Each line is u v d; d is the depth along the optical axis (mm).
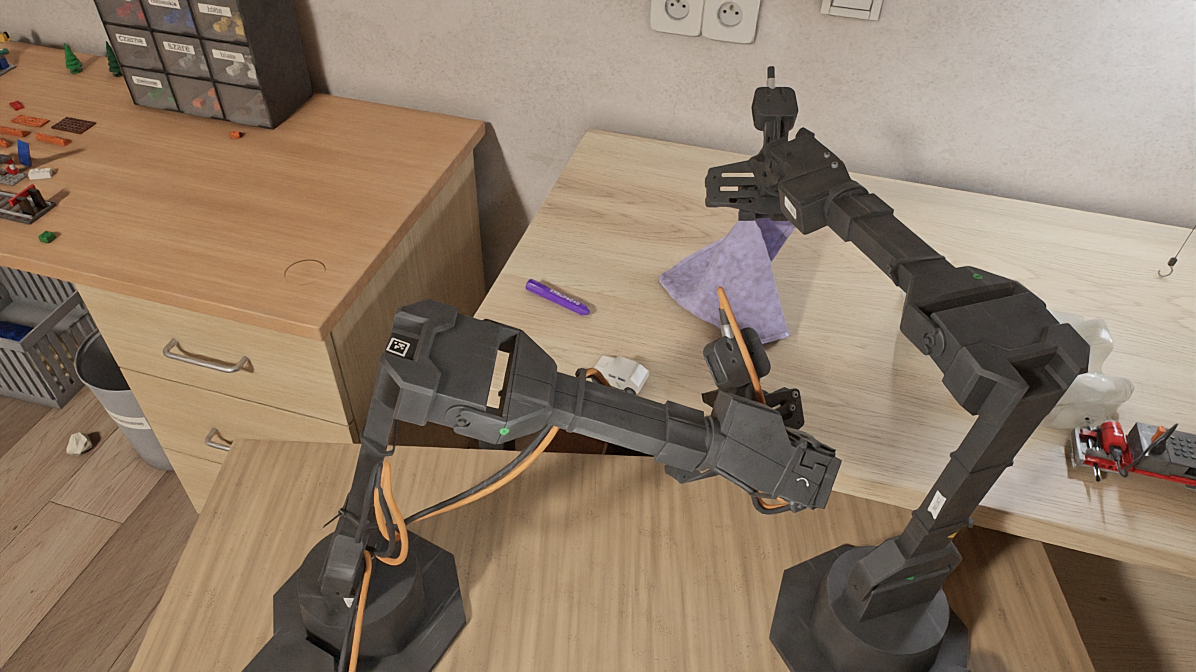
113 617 1603
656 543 992
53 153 1431
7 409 1983
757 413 666
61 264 1211
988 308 627
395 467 1069
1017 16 1176
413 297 1446
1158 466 898
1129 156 1257
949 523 729
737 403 665
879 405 1005
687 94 1403
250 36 1385
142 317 1283
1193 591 1174
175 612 920
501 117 1544
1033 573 970
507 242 1746
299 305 1153
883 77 1288
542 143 1555
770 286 1064
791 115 929
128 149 1444
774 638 898
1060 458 949
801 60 1308
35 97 1574
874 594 796
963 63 1239
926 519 726
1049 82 1221
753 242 1065
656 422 665
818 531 1007
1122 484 924
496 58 1465
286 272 1205
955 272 668
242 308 1147
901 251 704
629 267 1192
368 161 1426
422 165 1419
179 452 1549
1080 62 1191
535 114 1518
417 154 1445
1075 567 1199
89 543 1721
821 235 1255
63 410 1983
